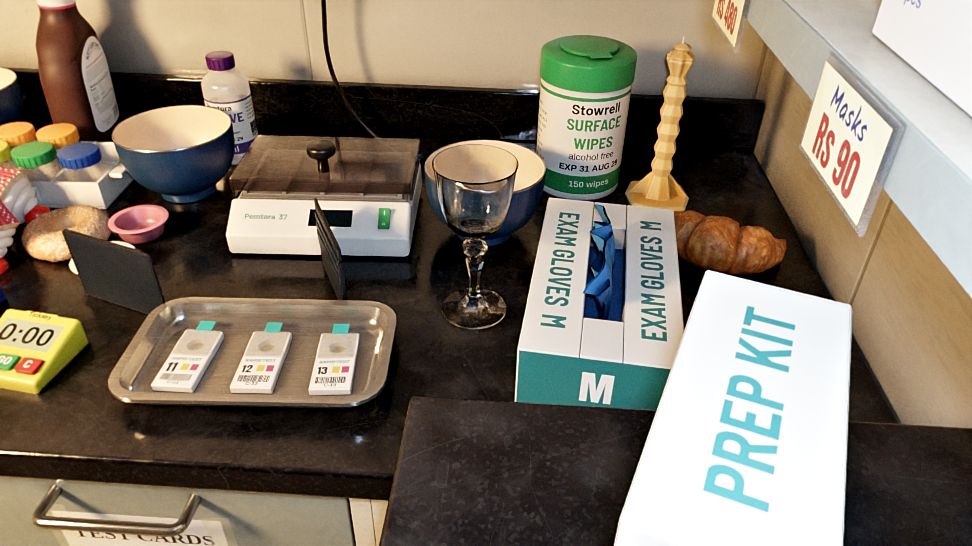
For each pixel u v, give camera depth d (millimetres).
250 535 626
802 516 191
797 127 831
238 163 918
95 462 529
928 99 226
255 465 525
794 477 202
